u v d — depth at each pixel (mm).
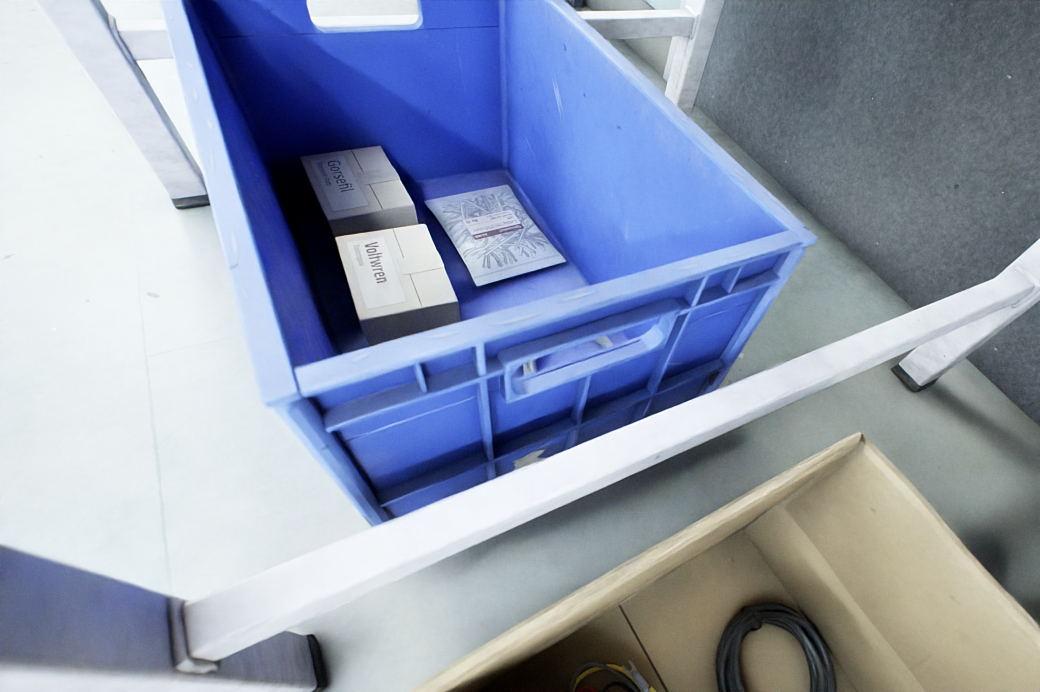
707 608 408
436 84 554
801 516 369
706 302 298
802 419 543
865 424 553
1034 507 527
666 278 259
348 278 438
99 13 421
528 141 590
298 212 573
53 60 684
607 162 455
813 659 384
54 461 396
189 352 468
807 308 648
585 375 295
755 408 318
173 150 521
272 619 211
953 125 567
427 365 230
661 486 470
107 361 450
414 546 236
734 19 778
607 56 399
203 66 309
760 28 743
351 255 454
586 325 266
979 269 594
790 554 402
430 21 503
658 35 683
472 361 245
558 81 481
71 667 148
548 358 513
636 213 443
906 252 664
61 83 659
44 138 596
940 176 597
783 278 326
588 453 279
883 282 706
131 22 449
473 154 643
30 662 136
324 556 227
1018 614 251
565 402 335
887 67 608
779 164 796
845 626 375
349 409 221
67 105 636
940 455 546
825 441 531
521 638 207
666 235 416
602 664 362
